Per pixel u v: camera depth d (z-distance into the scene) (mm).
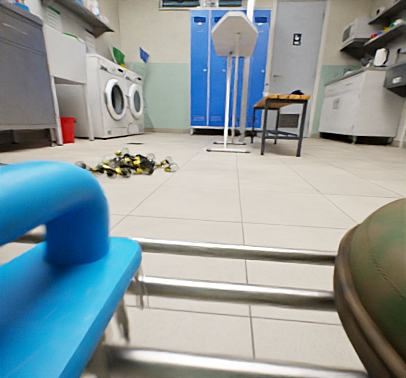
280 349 266
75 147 1930
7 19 1448
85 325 68
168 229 547
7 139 2114
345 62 3887
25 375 54
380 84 2799
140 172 1070
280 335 283
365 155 2013
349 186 981
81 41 2891
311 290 140
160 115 4386
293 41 3859
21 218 59
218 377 93
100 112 2571
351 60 3871
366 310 104
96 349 79
